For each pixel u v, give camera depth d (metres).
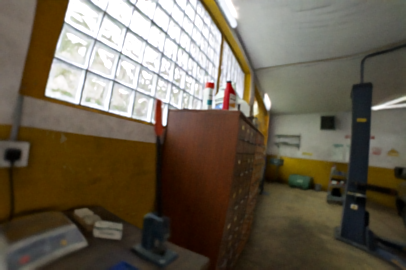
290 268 1.525
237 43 2.771
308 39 2.423
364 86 2.246
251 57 3.487
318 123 6.434
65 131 0.672
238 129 1.009
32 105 0.541
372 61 2.598
